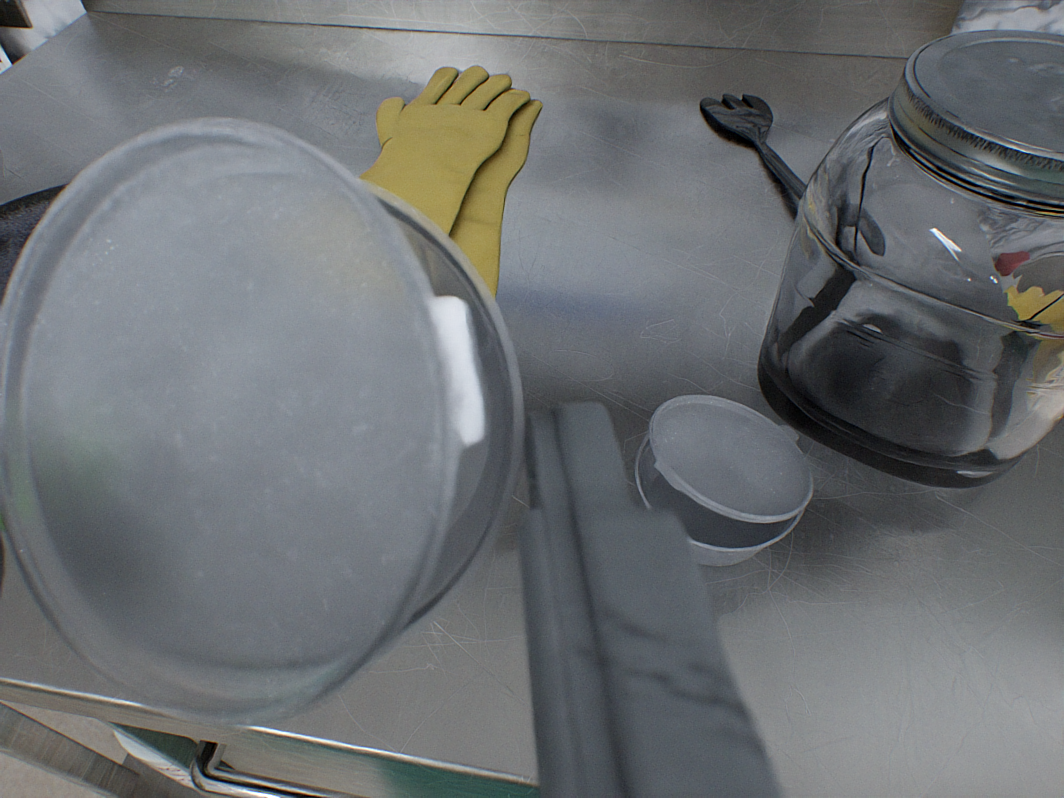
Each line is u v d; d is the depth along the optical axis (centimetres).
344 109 62.9
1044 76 28.0
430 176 52.9
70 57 70.8
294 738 29.3
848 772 28.0
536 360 42.7
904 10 64.0
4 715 74.2
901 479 36.7
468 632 31.9
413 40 71.7
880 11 64.4
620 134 59.3
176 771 84.8
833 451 37.9
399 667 31.0
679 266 48.1
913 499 35.9
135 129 61.4
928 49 29.6
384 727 29.4
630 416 39.8
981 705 29.5
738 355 42.6
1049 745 28.4
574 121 60.8
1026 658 30.7
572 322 44.8
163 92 65.6
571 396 40.8
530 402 40.6
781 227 50.6
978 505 35.6
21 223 50.9
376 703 30.0
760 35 67.8
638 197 53.4
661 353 42.9
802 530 34.9
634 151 57.5
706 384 41.2
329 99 64.1
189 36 73.4
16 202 51.1
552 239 50.3
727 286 46.7
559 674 5.8
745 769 5.0
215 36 73.3
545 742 5.4
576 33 70.6
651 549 6.9
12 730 75.5
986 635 31.4
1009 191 25.6
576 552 7.0
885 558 33.9
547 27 70.7
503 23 71.1
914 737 28.7
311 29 73.9
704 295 46.2
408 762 28.7
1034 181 25.1
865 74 65.2
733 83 64.6
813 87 63.8
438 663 31.0
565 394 40.9
